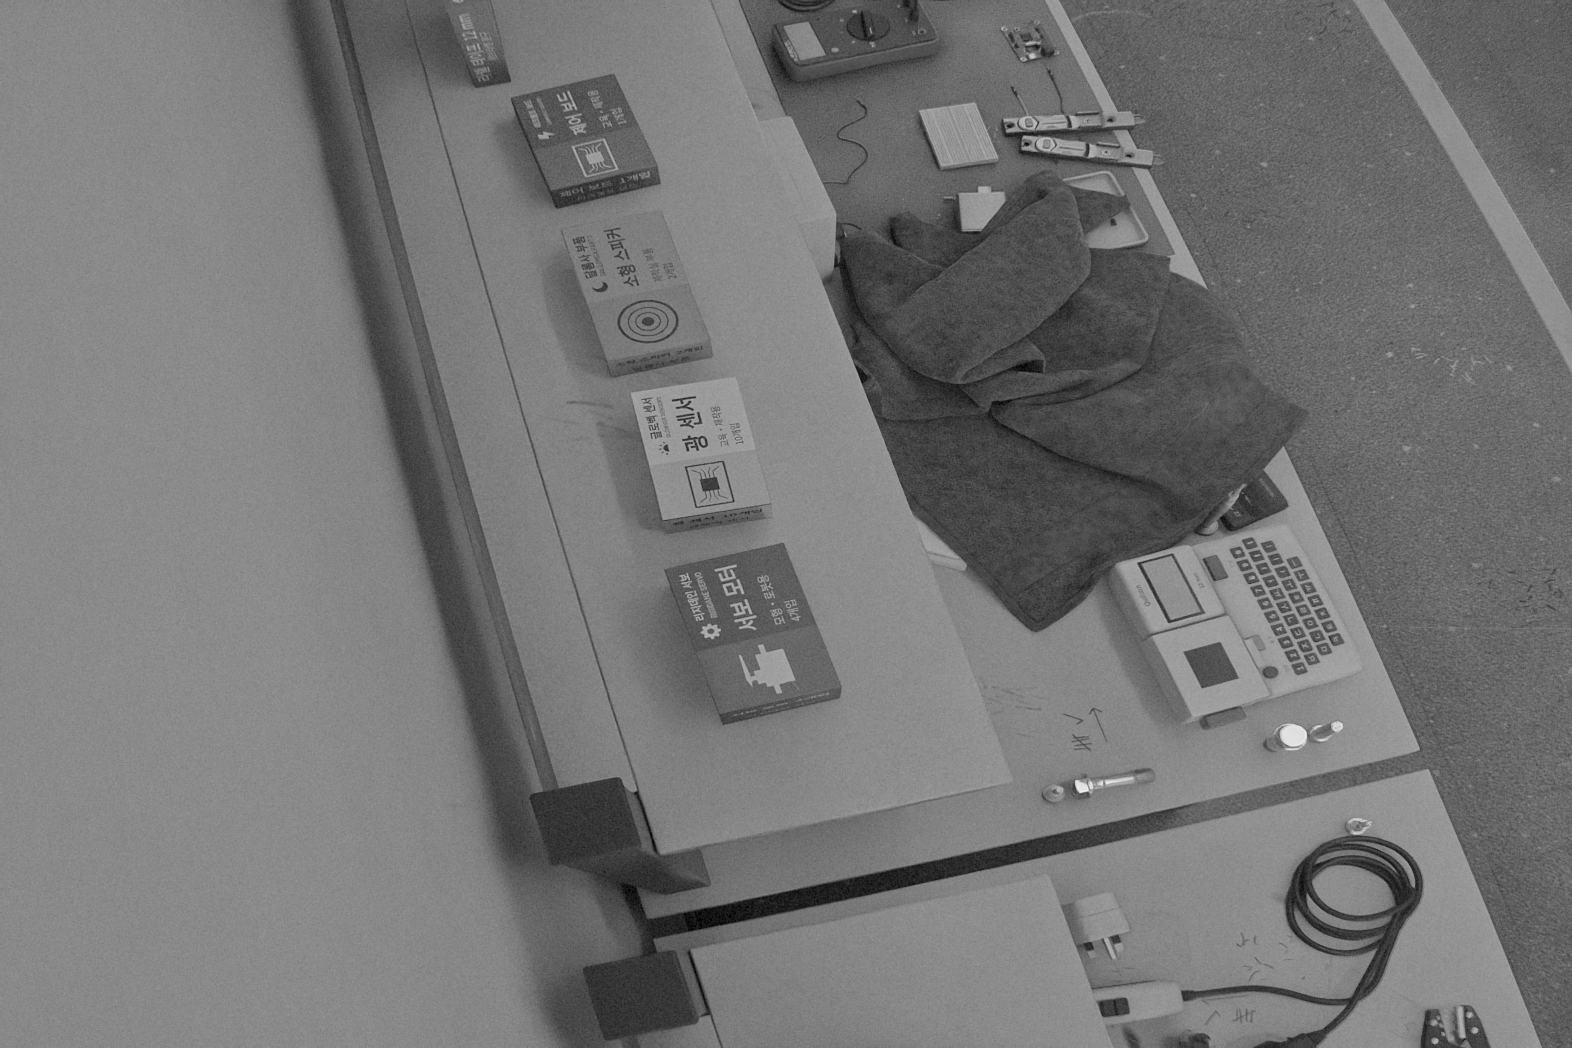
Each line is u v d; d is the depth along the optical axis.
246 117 0.761
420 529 0.919
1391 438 2.296
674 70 1.005
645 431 0.888
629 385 0.930
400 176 0.981
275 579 0.550
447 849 0.688
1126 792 1.380
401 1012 0.516
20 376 0.365
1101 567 1.430
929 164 1.590
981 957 0.820
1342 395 2.319
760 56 1.640
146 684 0.387
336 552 0.667
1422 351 2.342
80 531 0.375
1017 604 1.432
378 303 1.044
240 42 0.803
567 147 0.956
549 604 0.887
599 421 0.923
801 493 0.907
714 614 0.840
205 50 0.704
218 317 0.585
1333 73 2.513
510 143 0.988
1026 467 1.473
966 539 1.440
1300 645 1.374
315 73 1.070
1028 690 1.411
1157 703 1.406
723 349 0.938
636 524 0.902
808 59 1.597
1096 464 1.456
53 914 0.291
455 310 0.948
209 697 0.434
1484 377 2.327
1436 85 2.505
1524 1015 1.307
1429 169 2.450
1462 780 2.126
